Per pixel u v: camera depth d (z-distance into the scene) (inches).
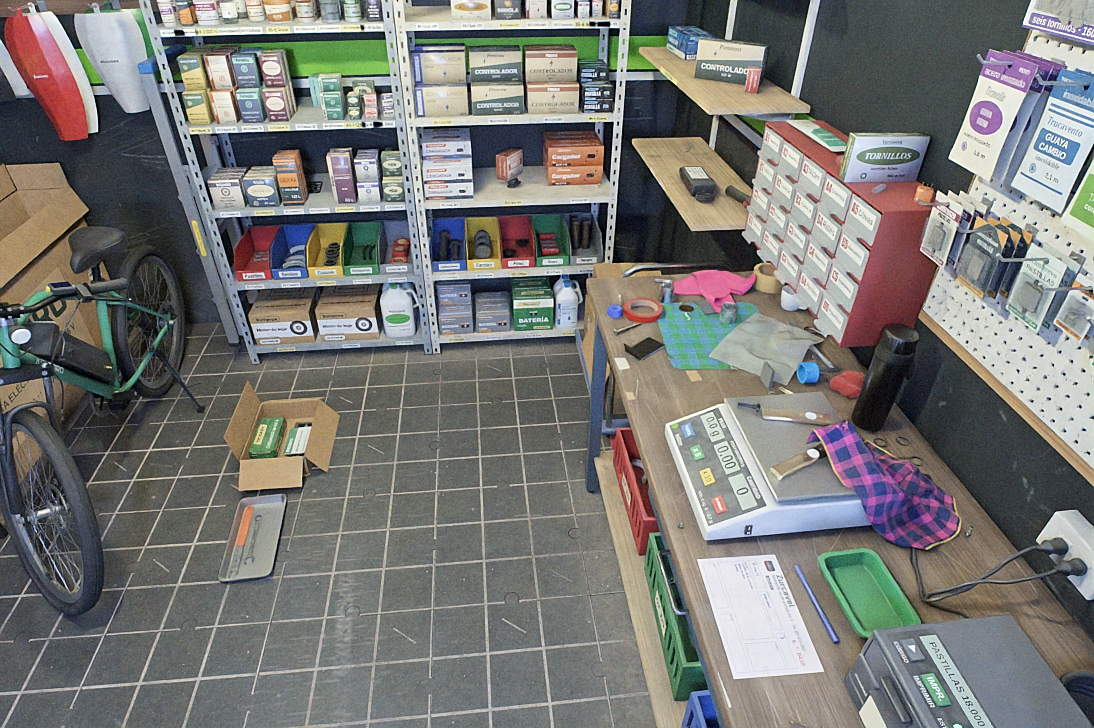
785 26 74.57
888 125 57.10
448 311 121.81
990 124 39.94
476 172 117.53
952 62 48.79
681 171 86.95
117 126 108.47
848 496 45.08
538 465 100.19
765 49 73.55
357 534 89.22
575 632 77.62
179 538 88.29
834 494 44.30
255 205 104.12
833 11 64.47
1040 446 42.96
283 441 103.35
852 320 54.20
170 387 115.13
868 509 44.54
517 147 118.17
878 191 51.14
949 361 51.29
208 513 91.92
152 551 86.48
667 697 63.96
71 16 98.30
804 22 70.25
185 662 73.98
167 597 80.84
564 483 97.19
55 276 107.13
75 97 98.77
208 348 124.99
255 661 74.24
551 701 70.90
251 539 88.27
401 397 113.36
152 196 116.09
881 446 53.75
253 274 111.27
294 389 114.92
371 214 122.69
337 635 77.02
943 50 49.65
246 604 80.22
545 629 77.91
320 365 120.74
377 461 100.64
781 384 60.57
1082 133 34.86
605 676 73.22
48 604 79.70
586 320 116.46
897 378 51.66
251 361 121.63
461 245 121.20
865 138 51.07
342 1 94.18
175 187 115.62
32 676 72.20
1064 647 39.26
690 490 48.08
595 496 95.14
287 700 70.66
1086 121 34.62
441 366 120.77
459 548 87.47
